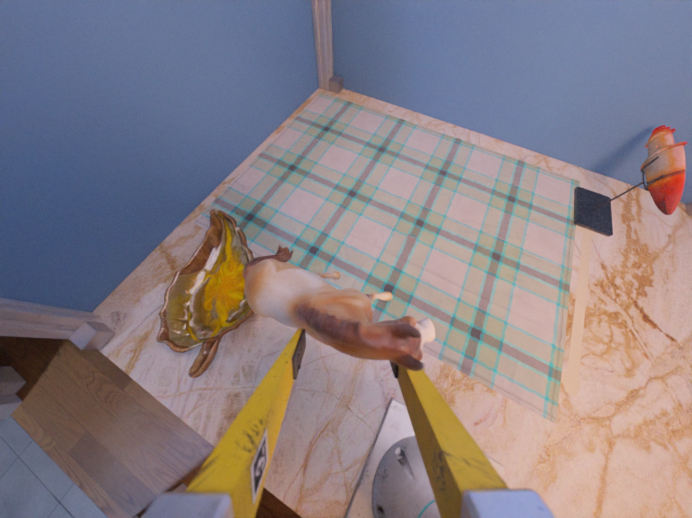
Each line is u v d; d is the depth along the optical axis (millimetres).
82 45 282
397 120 693
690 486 326
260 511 856
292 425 361
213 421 362
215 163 539
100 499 865
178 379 388
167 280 467
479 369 396
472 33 504
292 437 354
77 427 966
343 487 328
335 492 326
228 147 552
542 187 578
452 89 613
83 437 951
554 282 466
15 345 1109
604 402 374
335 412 369
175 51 372
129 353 406
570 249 500
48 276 354
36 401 1006
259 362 401
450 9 490
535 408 370
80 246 375
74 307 406
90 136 327
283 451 346
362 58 660
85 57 289
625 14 386
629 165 554
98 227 386
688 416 364
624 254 496
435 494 70
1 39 231
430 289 459
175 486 886
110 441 946
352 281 465
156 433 960
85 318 400
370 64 663
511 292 457
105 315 435
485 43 507
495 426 360
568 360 402
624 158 548
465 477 58
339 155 626
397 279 468
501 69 529
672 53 393
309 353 407
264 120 616
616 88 462
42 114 279
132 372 392
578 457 343
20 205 296
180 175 476
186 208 524
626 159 547
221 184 580
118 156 368
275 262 190
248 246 501
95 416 984
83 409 995
